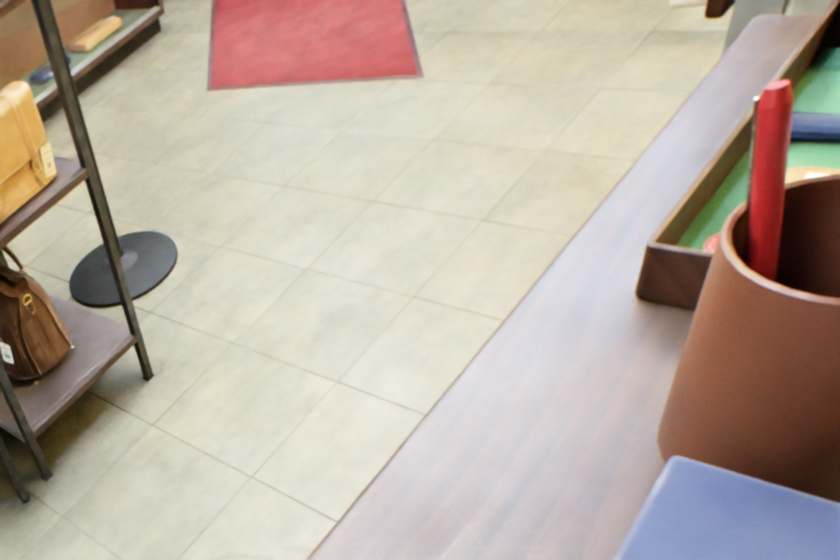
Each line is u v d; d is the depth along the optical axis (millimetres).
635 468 320
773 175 248
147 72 3383
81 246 2561
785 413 256
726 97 454
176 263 2289
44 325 1813
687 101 466
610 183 1848
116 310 2237
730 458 280
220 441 1740
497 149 2098
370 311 1849
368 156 2303
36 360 1836
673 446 305
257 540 1525
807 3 535
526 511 325
